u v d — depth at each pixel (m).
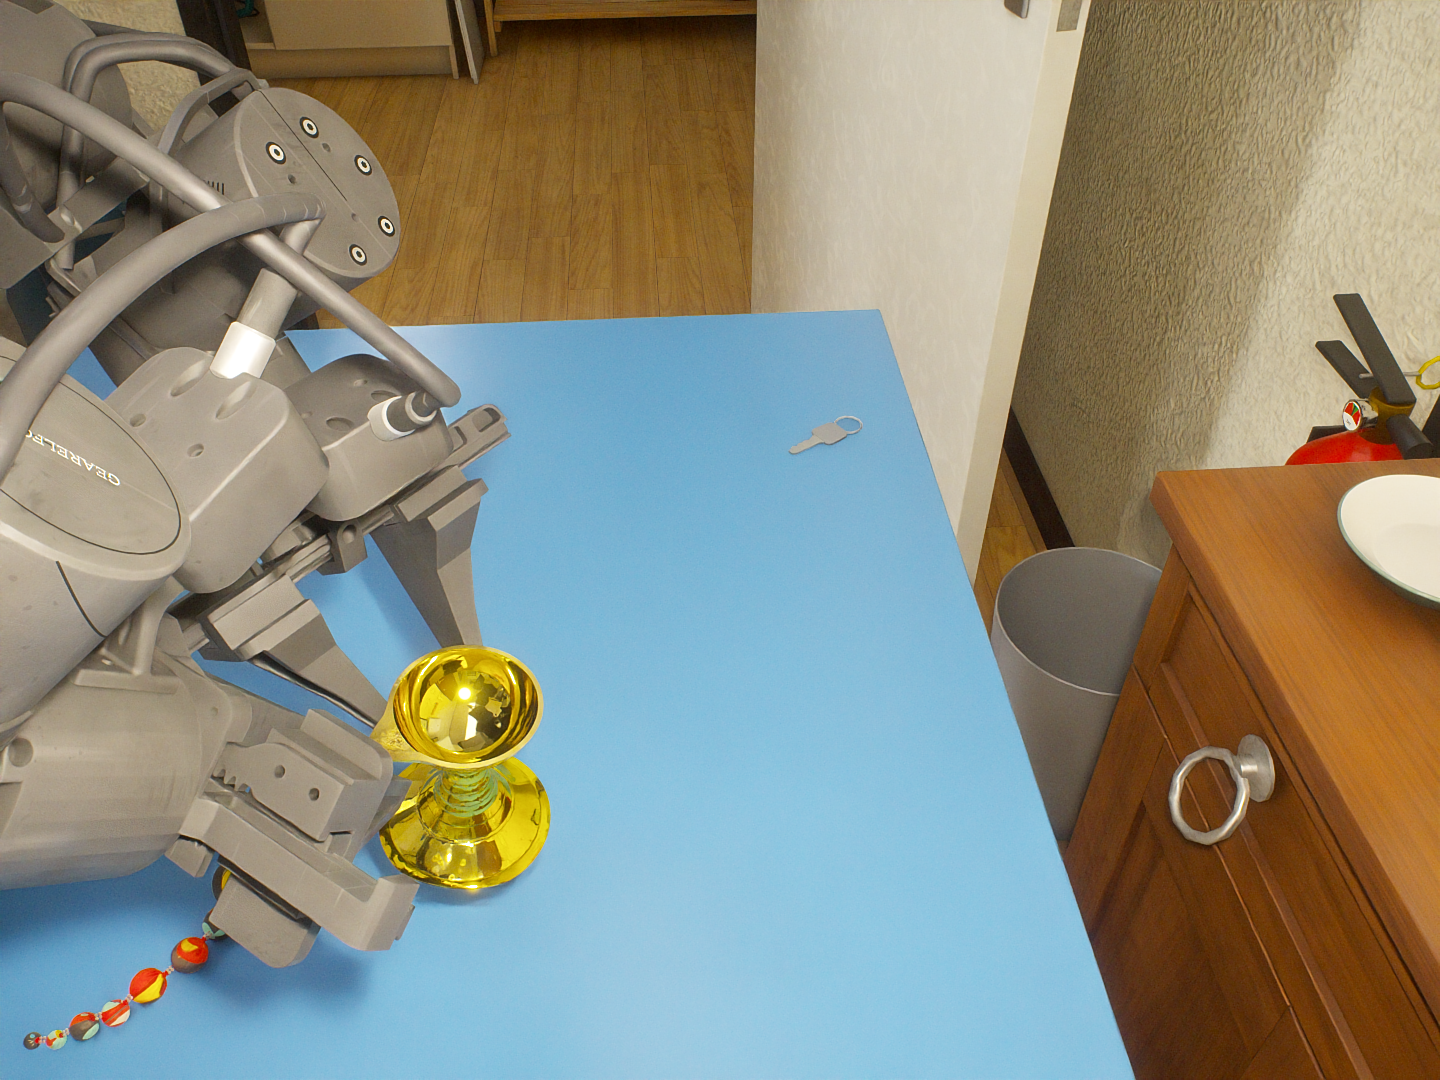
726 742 0.664
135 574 0.198
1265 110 1.184
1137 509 1.546
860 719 0.676
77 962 0.564
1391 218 0.995
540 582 0.763
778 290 2.015
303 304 0.364
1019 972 0.559
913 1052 0.530
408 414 0.314
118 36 0.353
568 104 3.275
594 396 0.924
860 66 1.482
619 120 3.188
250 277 0.348
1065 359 1.784
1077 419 1.747
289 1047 0.532
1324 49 1.079
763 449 0.871
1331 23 1.066
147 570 0.202
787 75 1.767
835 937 0.573
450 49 3.368
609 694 0.691
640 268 2.565
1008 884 0.595
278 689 0.694
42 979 0.557
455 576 0.441
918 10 1.292
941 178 1.310
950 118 1.262
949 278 1.336
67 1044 0.534
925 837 0.616
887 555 0.782
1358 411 0.899
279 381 0.394
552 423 0.896
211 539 0.263
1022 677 1.306
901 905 0.586
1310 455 0.950
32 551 0.182
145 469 0.226
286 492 0.277
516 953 0.567
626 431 0.888
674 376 0.945
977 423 1.335
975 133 1.213
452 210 2.780
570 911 0.584
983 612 1.762
